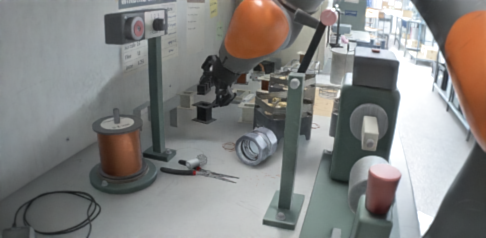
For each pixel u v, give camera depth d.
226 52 0.836
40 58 0.591
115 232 0.486
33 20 0.556
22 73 0.553
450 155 2.802
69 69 0.673
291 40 0.827
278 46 0.786
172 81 1.118
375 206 0.264
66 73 0.666
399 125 3.496
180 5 1.091
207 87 1.174
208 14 1.310
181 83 1.180
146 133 0.844
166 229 0.504
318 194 0.582
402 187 0.626
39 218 0.493
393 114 0.552
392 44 9.995
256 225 0.522
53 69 0.629
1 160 0.522
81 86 0.717
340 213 0.529
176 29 1.087
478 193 0.432
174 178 0.648
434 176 2.455
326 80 1.389
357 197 0.327
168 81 1.092
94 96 0.764
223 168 0.693
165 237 0.486
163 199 0.580
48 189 0.577
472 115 0.370
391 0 12.370
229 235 0.498
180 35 1.123
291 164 0.516
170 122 0.890
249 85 1.290
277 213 0.533
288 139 0.505
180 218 0.532
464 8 0.378
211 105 0.923
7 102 0.526
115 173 0.598
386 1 12.448
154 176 0.632
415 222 0.518
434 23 0.432
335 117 0.832
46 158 0.636
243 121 0.936
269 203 0.580
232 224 0.523
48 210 0.517
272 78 1.043
